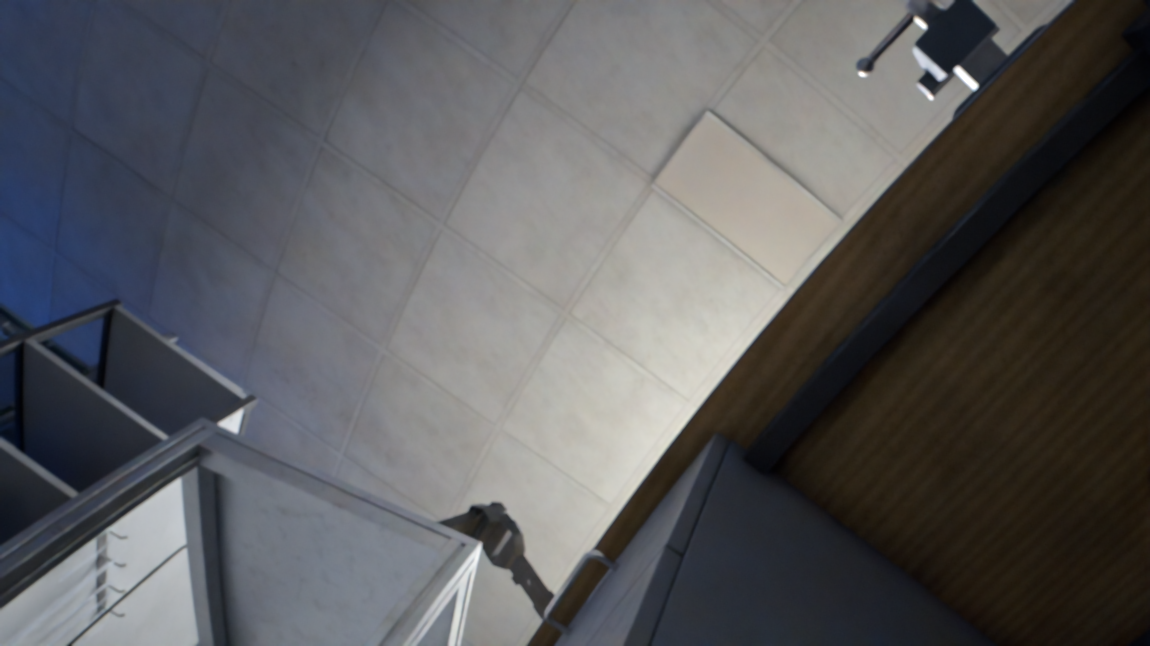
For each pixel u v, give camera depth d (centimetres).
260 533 87.3
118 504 62.5
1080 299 68.0
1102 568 88.9
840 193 220.3
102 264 208.9
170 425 167.4
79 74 161.2
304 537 88.0
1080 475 80.8
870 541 86.9
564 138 204.4
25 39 148.8
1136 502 82.8
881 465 80.6
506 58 185.2
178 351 153.9
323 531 87.5
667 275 237.5
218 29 162.8
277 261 220.1
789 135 207.6
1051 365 72.7
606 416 271.9
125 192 192.6
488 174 209.9
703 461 71.2
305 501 80.2
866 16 182.8
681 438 78.3
